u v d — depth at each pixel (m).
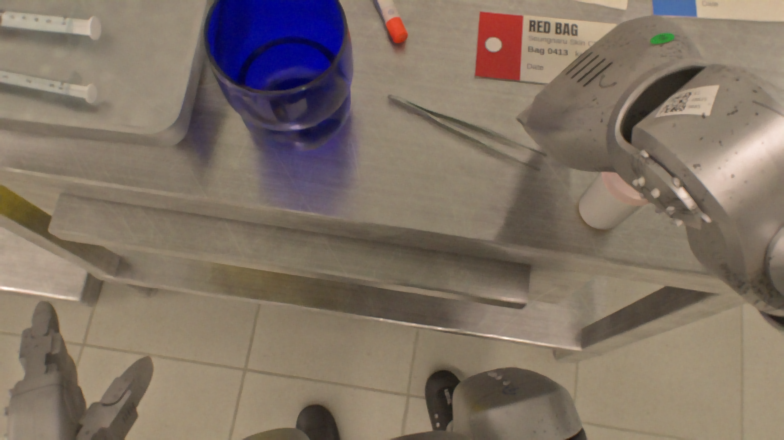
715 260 0.272
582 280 0.538
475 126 0.472
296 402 1.210
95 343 1.234
